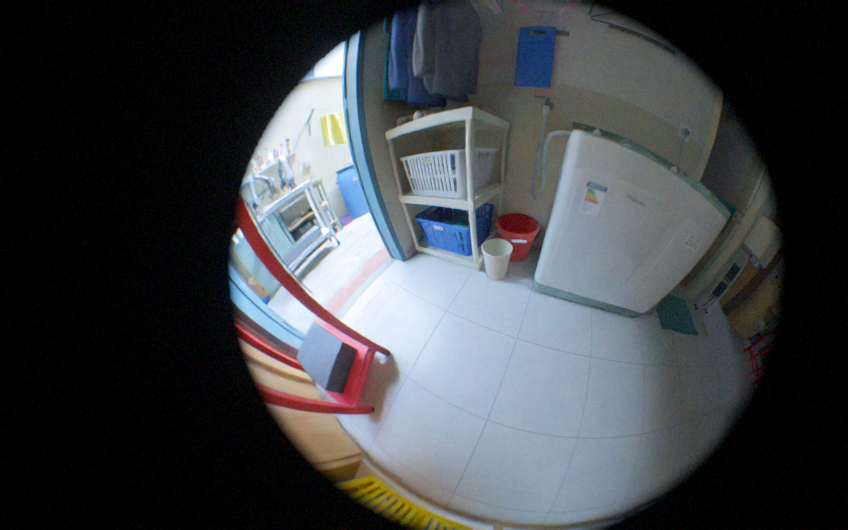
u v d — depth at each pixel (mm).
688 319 693
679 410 253
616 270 551
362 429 217
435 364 537
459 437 328
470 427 366
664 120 276
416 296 775
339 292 681
